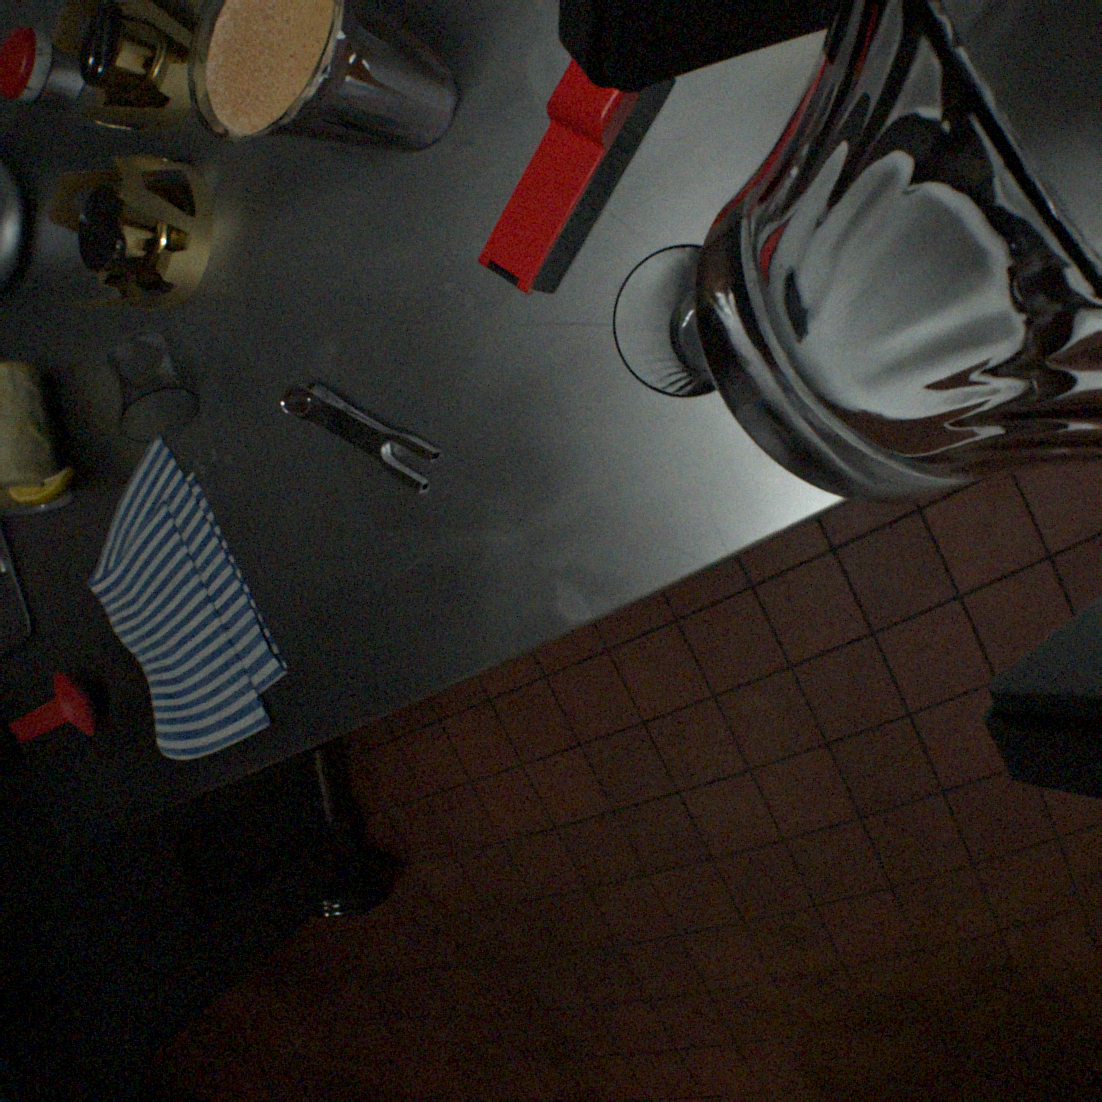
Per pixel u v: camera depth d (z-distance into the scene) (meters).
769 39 0.061
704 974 1.445
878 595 1.172
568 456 0.376
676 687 1.364
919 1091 1.262
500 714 1.557
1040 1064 1.140
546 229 0.331
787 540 1.226
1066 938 1.097
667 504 0.357
